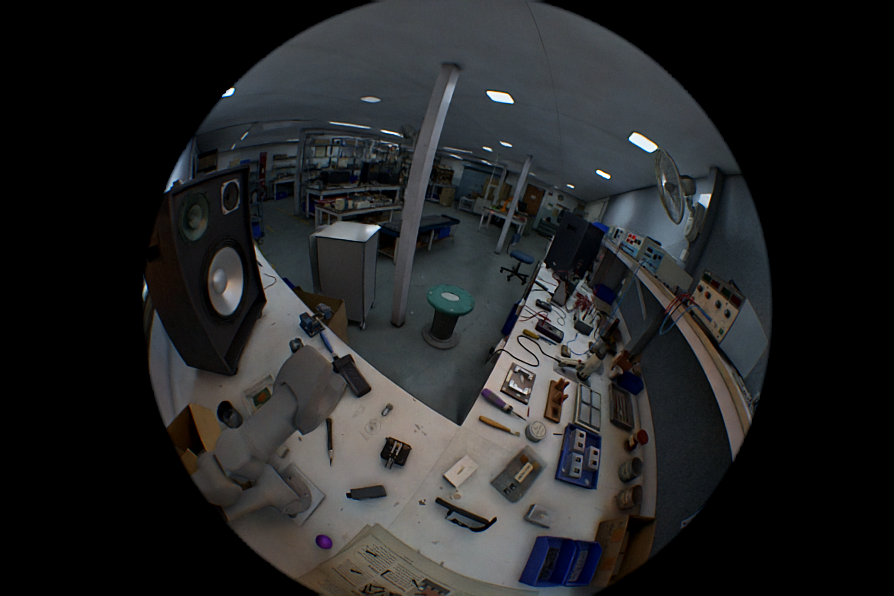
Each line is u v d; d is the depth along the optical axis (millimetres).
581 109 849
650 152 800
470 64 712
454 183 9936
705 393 356
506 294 3164
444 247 4087
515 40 367
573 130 1300
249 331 530
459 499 406
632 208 1946
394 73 899
